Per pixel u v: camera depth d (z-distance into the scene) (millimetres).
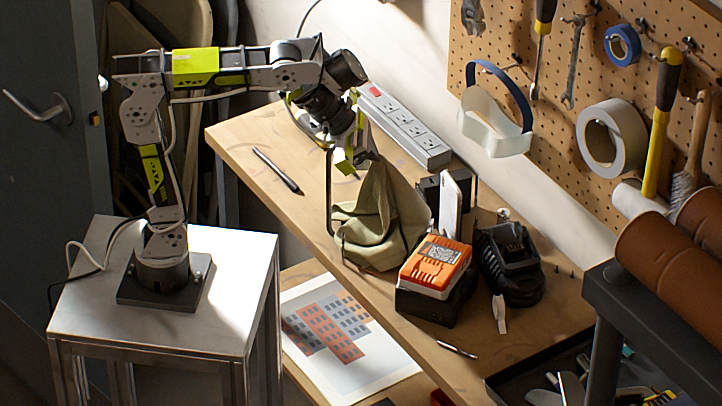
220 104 3809
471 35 2817
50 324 2883
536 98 2703
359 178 3092
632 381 2679
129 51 3964
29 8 3031
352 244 2932
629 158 2532
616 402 2610
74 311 2909
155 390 3903
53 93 3088
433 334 2772
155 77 2658
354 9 3289
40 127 3212
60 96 3072
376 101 3221
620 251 2085
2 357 3940
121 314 2904
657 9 2428
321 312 3445
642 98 2535
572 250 2901
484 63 2797
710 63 2364
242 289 2955
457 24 2928
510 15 2773
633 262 2068
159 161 2762
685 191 2425
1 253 3653
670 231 2060
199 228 3083
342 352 3354
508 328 2782
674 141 2501
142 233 2936
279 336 3209
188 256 2922
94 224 3091
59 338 2876
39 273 3533
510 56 2816
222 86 2679
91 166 3127
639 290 2092
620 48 2491
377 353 3352
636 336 2066
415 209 2885
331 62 2705
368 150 2778
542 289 2817
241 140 3181
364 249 2891
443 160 3112
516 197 3004
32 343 3744
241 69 2665
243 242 3053
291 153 3150
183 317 2899
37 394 3870
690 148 2402
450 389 2684
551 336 2766
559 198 2881
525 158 2933
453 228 2889
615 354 2177
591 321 2793
